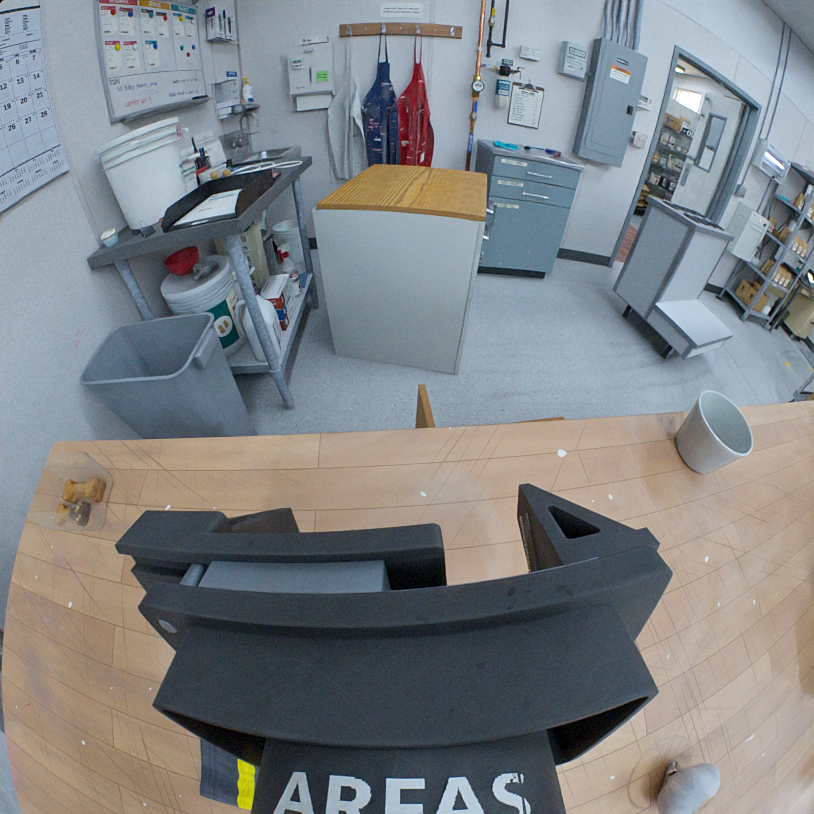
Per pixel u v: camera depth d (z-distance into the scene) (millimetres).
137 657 150
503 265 2100
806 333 2194
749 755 76
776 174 1265
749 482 249
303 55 1168
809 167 943
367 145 1762
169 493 235
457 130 1715
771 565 188
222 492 240
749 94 870
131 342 902
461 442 278
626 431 289
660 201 1368
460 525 234
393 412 1445
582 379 1616
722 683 134
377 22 1075
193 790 95
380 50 1248
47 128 318
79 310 698
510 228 1874
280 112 1525
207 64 909
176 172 726
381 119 1587
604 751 124
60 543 188
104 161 529
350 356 1637
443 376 1585
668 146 3027
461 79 1416
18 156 271
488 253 2028
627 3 708
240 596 50
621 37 935
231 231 720
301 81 1310
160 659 154
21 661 104
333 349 1682
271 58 1197
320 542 64
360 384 1539
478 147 1783
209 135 1182
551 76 1328
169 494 234
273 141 1687
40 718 79
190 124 1008
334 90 1428
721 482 252
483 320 1874
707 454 233
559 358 1706
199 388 810
